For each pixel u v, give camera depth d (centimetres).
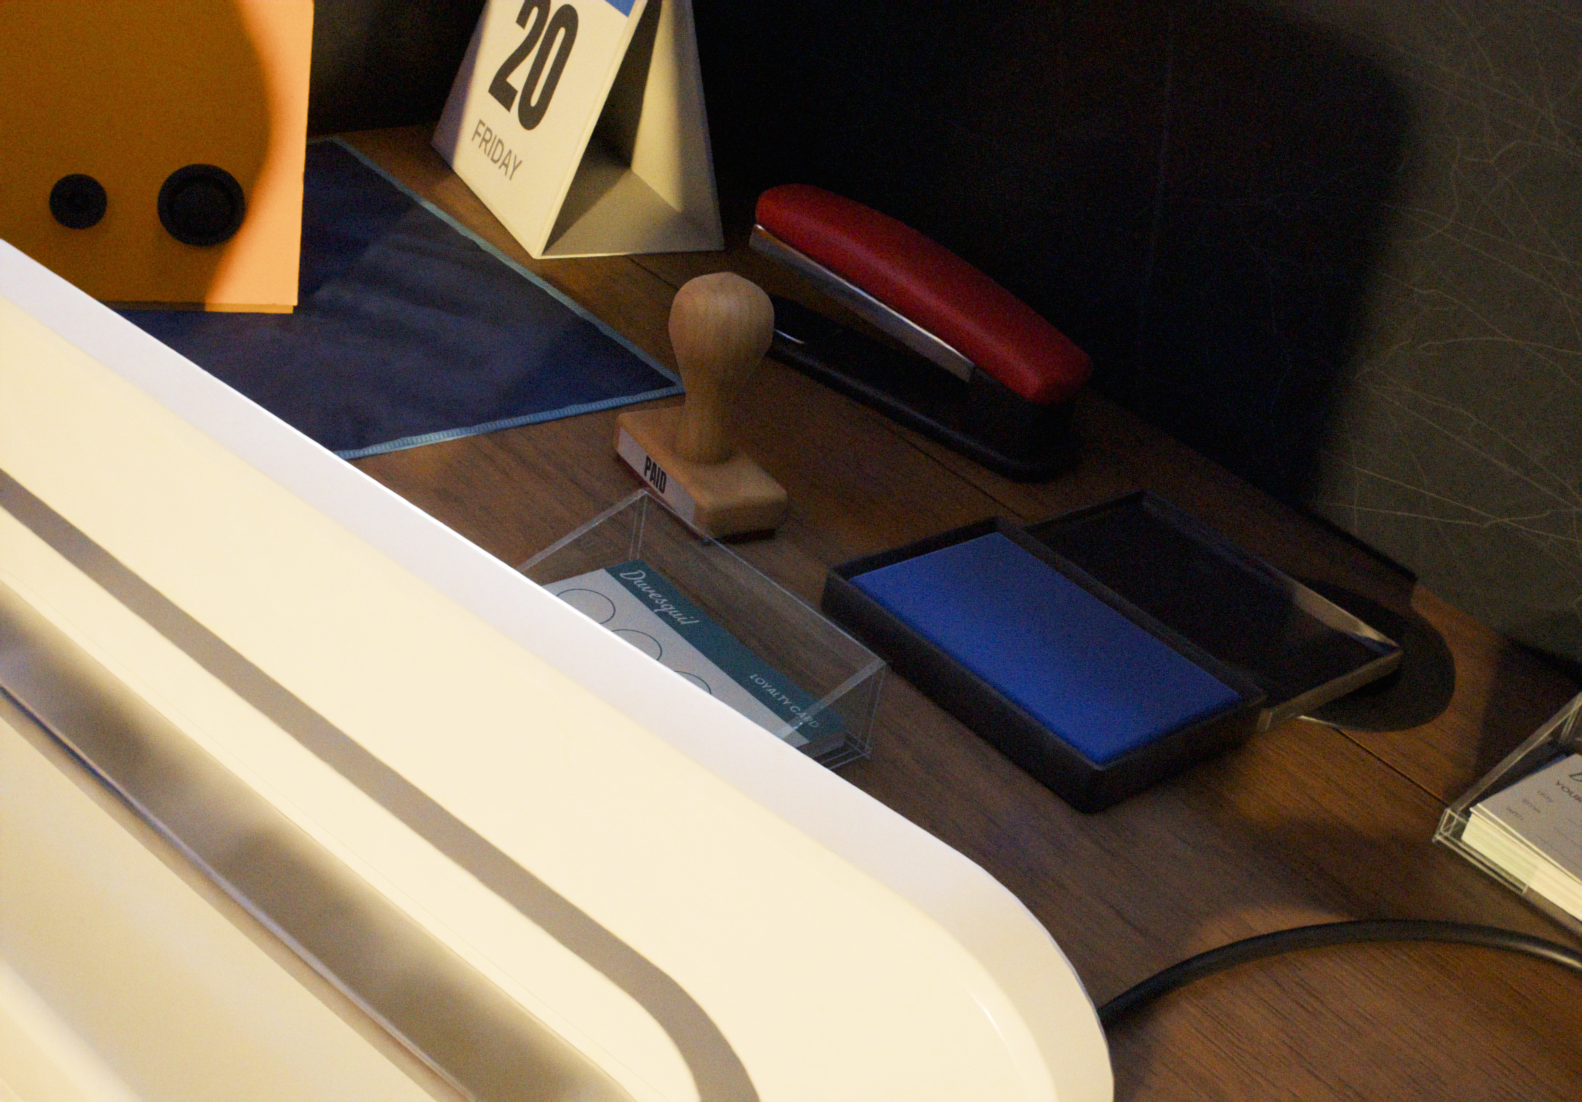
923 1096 20.0
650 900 22.0
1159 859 50.4
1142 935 47.7
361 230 77.4
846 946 19.8
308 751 26.2
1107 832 51.1
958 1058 19.4
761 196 71.7
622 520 61.1
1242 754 55.1
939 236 79.7
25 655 25.5
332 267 73.9
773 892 20.3
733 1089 22.5
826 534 62.3
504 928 24.6
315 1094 24.0
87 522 28.0
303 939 21.9
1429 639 62.5
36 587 30.4
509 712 22.3
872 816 20.1
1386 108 62.4
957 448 68.4
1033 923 19.3
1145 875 49.7
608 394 68.2
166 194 66.0
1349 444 66.5
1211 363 70.4
